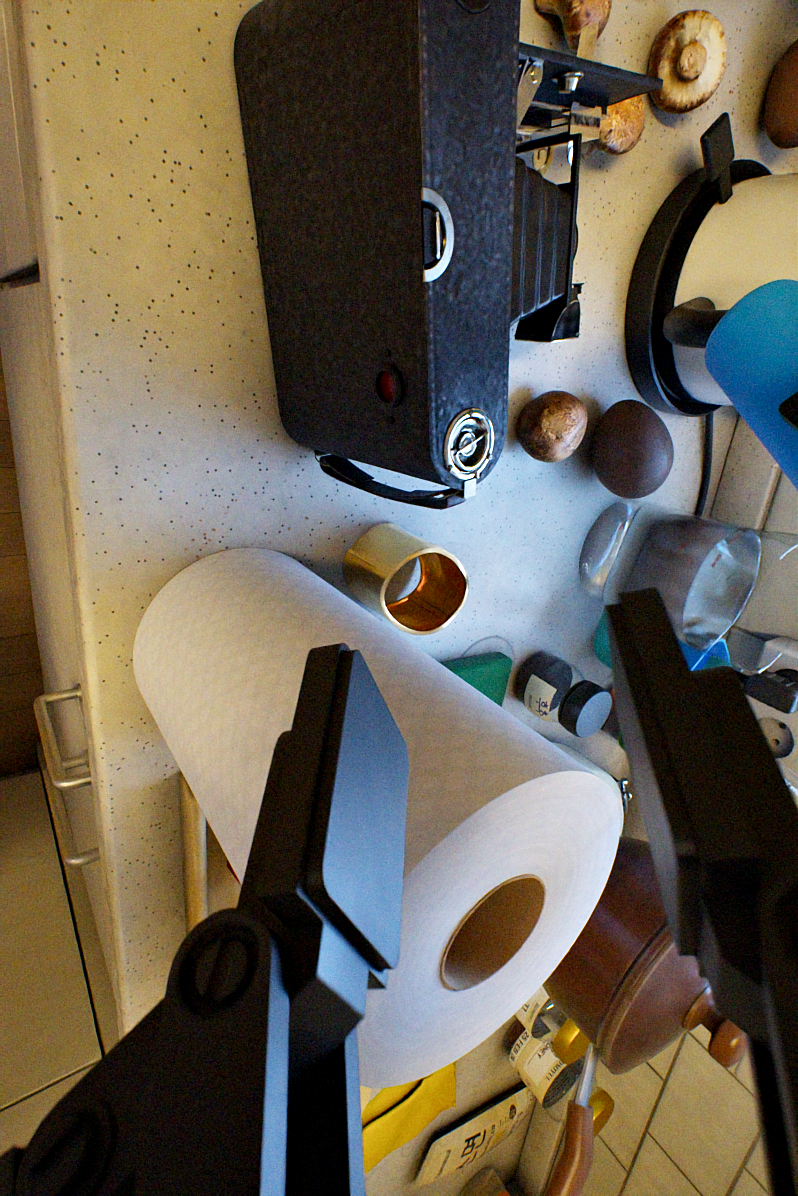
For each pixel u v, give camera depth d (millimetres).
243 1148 53
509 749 196
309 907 69
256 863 80
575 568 537
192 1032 61
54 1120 64
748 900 60
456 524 441
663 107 393
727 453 609
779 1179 58
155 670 306
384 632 276
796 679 549
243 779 224
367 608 423
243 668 256
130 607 330
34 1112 631
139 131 258
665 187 436
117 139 255
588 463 497
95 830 623
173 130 265
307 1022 69
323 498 373
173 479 319
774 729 591
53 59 236
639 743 75
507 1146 991
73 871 914
